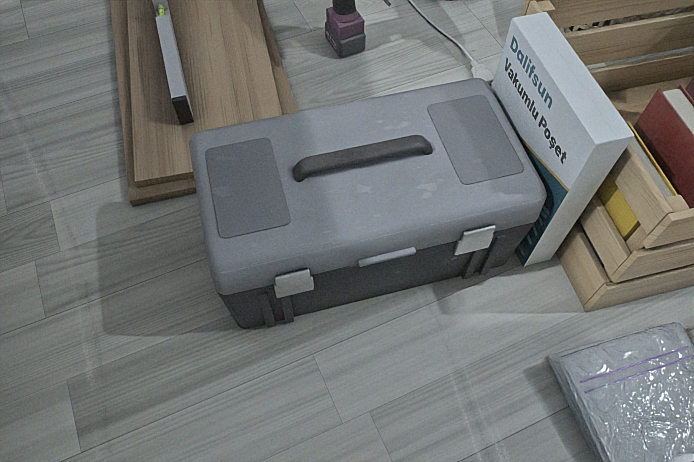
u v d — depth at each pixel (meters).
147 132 0.879
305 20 1.065
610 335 0.745
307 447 0.670
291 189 0.644
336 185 0.647
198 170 0.659
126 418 0.686
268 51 0.998
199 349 0.731
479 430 0.681
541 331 0.747
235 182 0.646
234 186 0.643
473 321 0.754
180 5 1.036
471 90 0.726
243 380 0.711
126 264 0.795
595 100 0.595
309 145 0.678
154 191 0.840
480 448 0.670
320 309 0.753
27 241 0.813
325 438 0.675
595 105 0.592
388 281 0.730
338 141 0.681
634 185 0.606
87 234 0.820
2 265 0.793
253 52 0.973
